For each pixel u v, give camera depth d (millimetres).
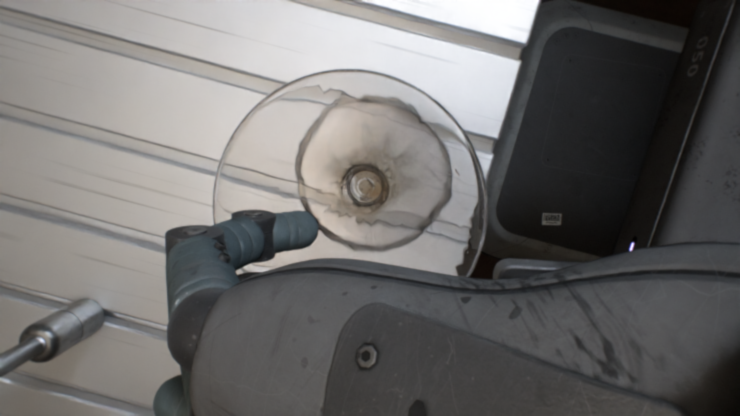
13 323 373
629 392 52
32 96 352
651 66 820
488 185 869
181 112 348
